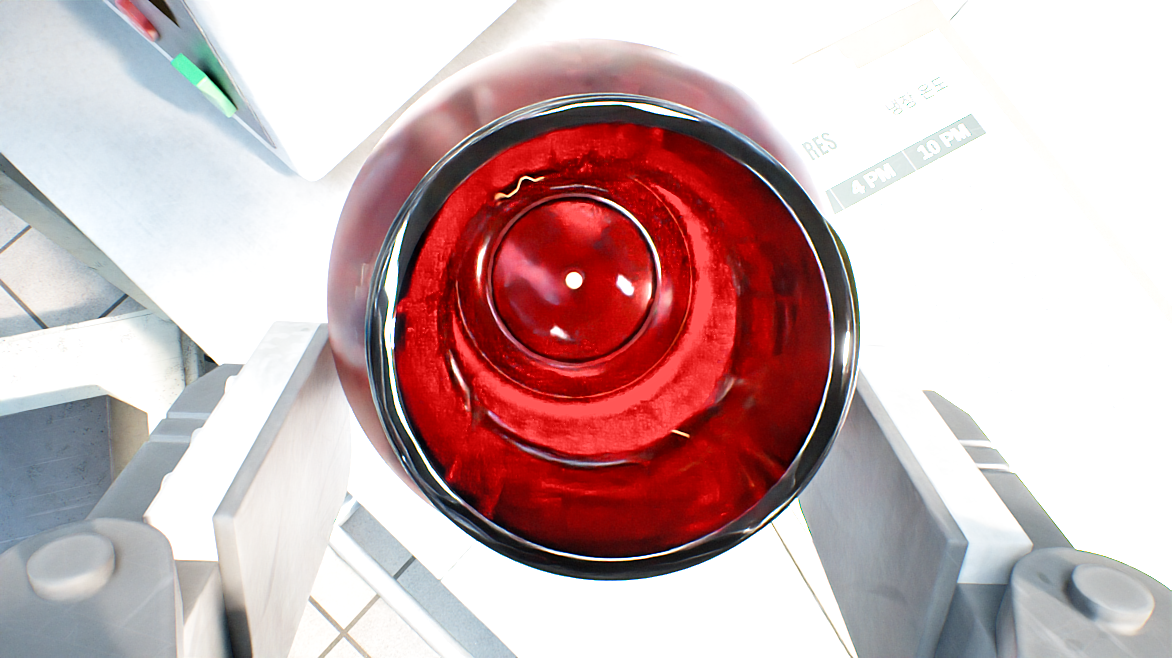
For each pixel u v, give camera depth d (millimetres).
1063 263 444
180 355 1111
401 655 1215
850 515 90
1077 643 58
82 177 458
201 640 65
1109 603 59
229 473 72
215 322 435
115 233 449
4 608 56
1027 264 444
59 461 969
